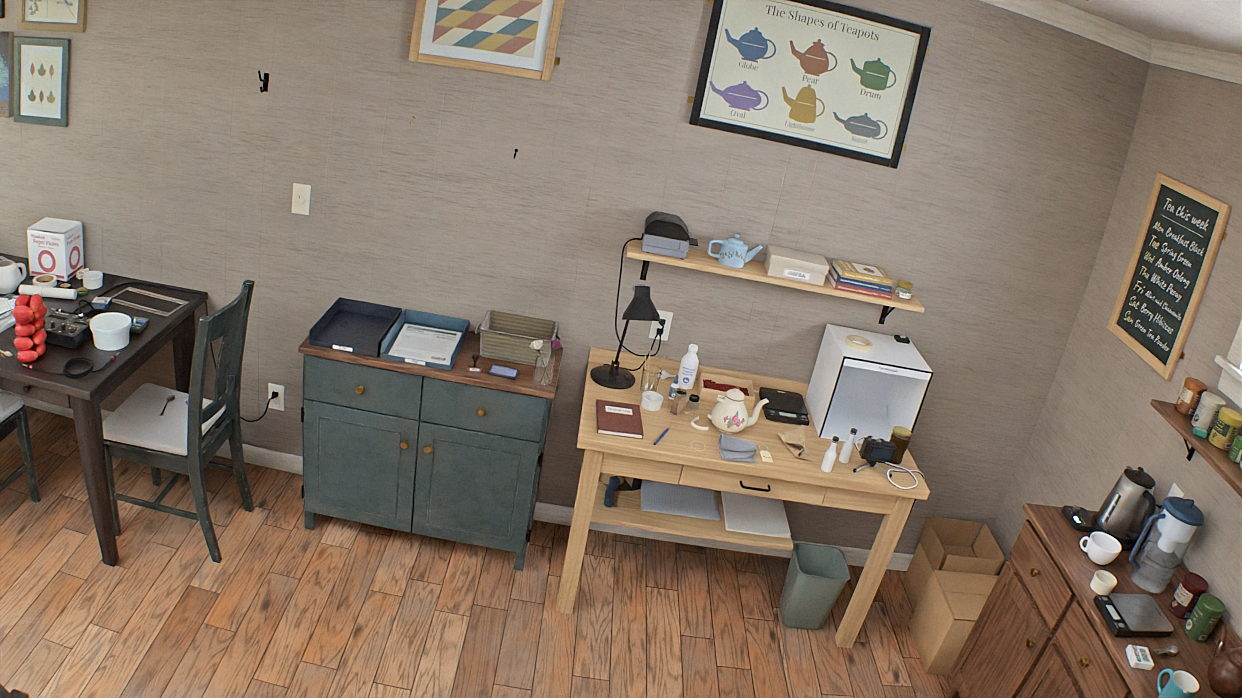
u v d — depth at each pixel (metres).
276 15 2.754
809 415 3.162
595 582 3.232
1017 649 2.415
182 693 2.254
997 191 2.974
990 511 3.524
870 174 2.964
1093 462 2.862
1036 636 2.314
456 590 3.032
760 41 2.780
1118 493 2.362
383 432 2.954
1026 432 3.368
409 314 3.150
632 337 3.222
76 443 3.248
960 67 2.801
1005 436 3.375
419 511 3.083
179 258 3.115
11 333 2.501
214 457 3.435
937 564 3.227
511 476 3.014
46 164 2.952
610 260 3.106
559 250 3.093
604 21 2.774
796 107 2.866
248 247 3.097
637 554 3.446
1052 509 2.543
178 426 2.782
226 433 2.958
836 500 2.838
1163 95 2.655
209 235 3.078
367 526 3.263
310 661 2.540
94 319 2.582
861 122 2.880
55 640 2.258
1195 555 2.161
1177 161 2.553
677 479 2.810
